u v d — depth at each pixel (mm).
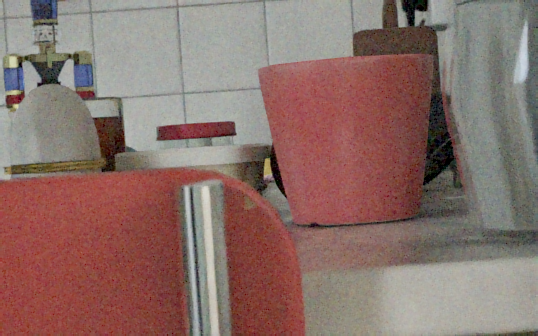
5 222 432
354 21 2092
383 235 622
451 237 585
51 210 432
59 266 434
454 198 895
